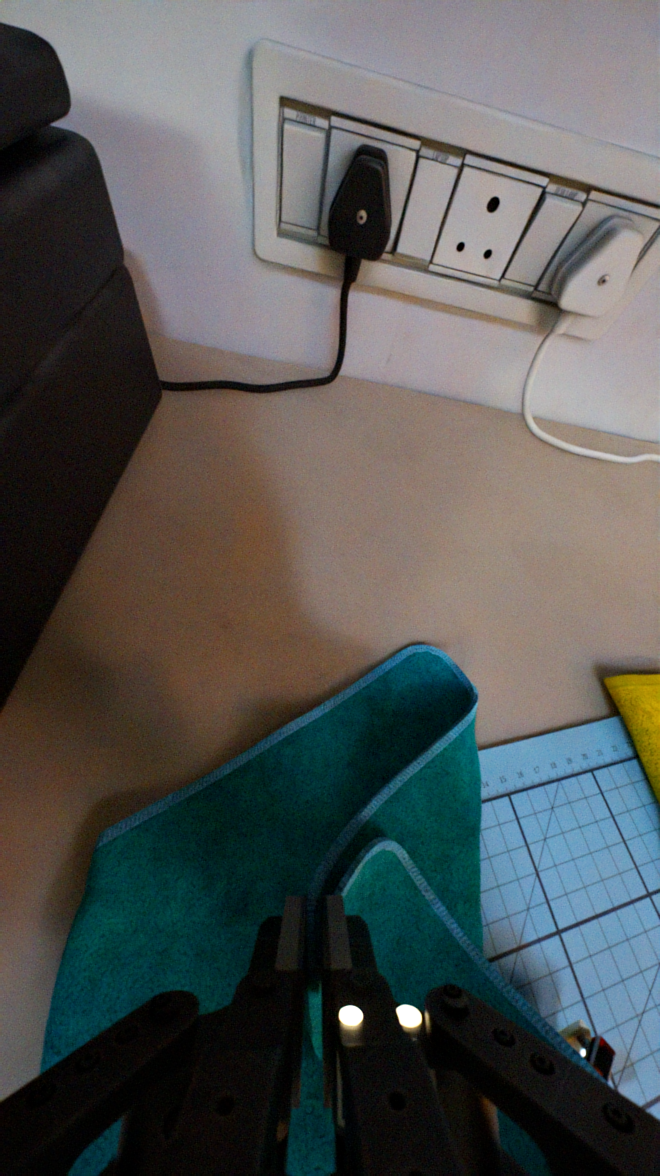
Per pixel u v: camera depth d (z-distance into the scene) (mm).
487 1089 59
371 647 196
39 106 124
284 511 231
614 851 165
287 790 147
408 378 321
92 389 171
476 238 230
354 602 208
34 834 138
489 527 253
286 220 231
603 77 178
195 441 247
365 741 170
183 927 127
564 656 213
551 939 146
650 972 146
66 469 162
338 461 260
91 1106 53
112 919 124
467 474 276
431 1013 69
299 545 220
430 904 135
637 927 153
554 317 262
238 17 173
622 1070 131
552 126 189
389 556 227
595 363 295
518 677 202
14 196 118
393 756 168
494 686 197
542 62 176
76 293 150
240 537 216
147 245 255
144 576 195
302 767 152
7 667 146
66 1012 112
